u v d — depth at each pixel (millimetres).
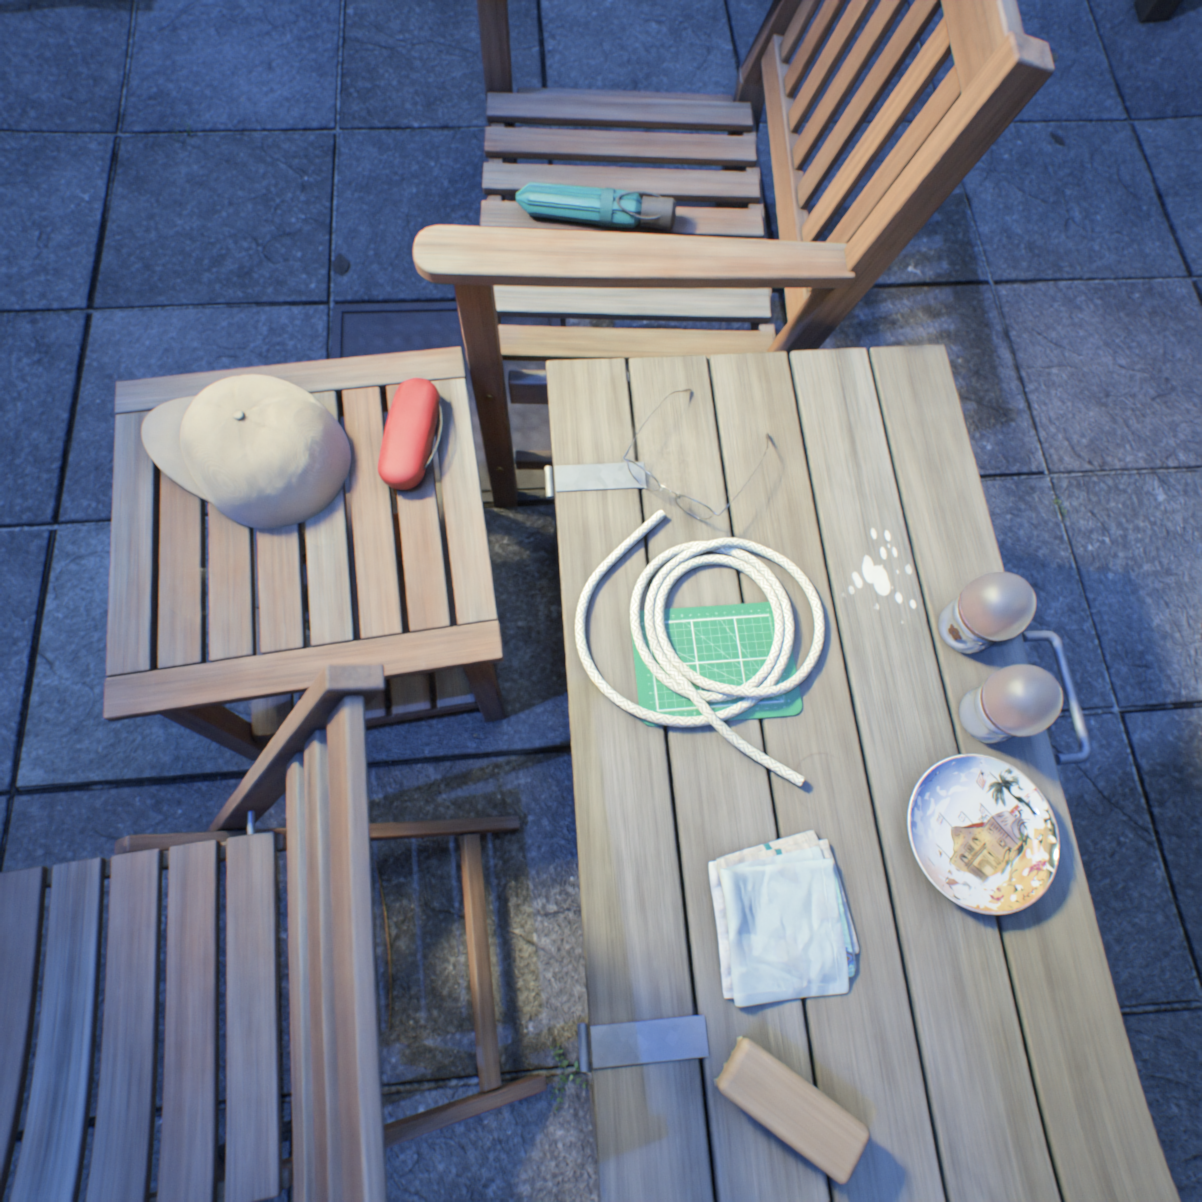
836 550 1000
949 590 989
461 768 1417
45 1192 808
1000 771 901
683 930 842
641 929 840
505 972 1312
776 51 1312
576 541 985
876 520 1017
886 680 946
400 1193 1205
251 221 1796
